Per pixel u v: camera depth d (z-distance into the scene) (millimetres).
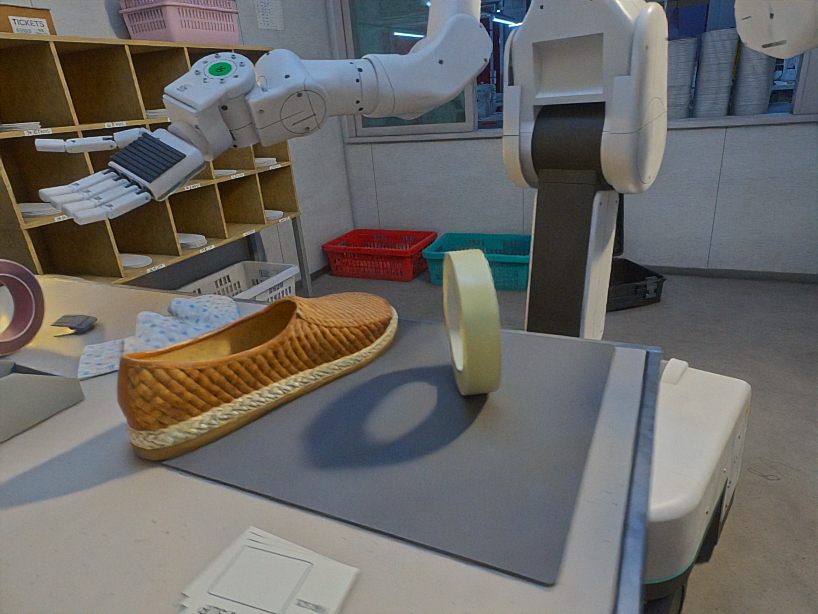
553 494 323
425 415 412
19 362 571
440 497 328
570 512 309
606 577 271
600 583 268
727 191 2565
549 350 494
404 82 788
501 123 3410
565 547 286
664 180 2662
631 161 771
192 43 1850
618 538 292
